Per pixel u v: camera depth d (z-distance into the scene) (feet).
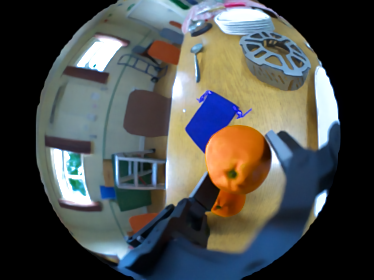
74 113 2.554
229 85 0.457
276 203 0.213
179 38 2.736
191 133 0.603
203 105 0.560
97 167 3.860
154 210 5.216
